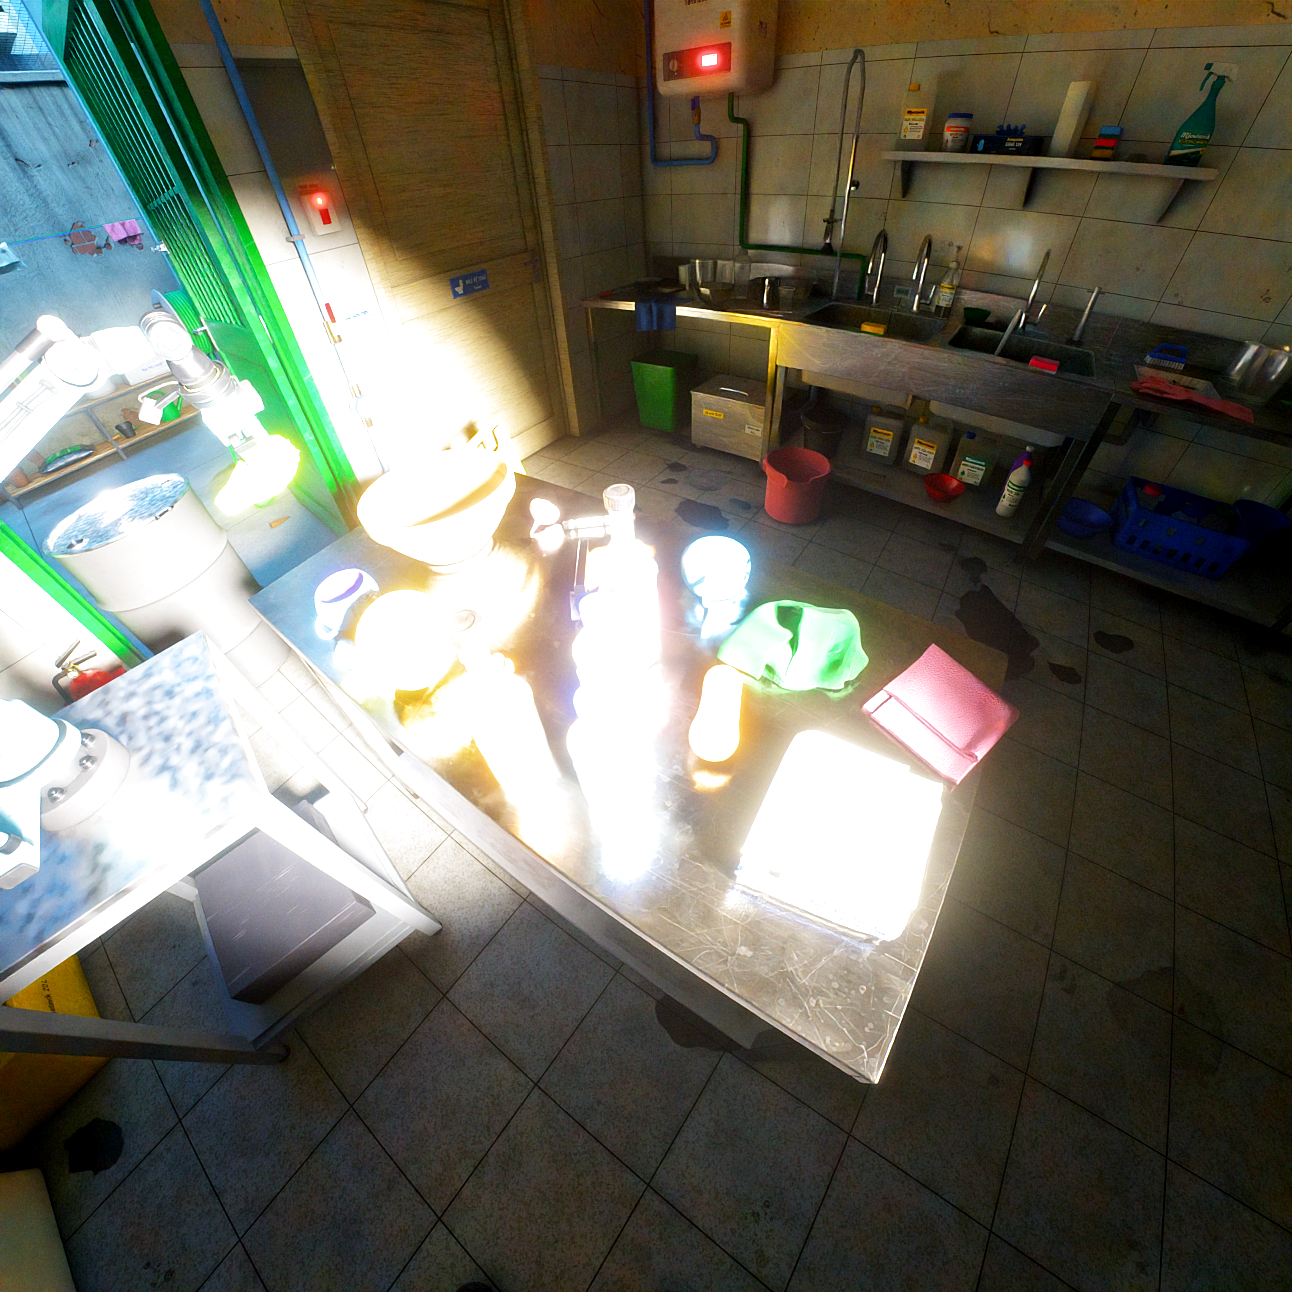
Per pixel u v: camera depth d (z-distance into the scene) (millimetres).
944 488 2234
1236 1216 706
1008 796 1346
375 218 1658
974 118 1613
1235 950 1002
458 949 1164
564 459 2840
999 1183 789
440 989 1100
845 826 464
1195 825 1222
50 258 3031
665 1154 871
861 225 2086
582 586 751
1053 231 1699
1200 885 1113
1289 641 1661
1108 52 1306
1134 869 1164
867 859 440
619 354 2996
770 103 1944
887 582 2002
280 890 1028
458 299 2082
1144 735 1436
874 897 424
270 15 1103
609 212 2416
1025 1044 940
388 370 1895
